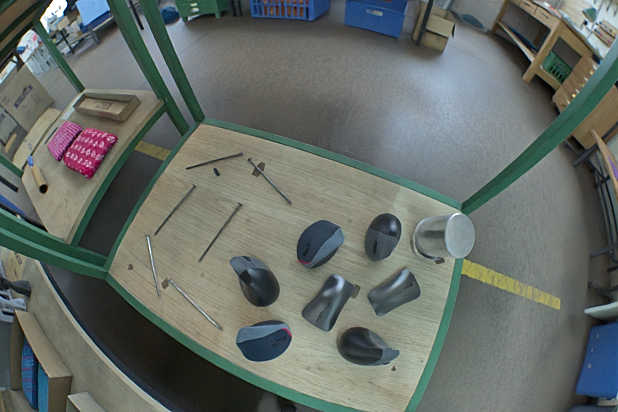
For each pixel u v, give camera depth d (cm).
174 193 50.7
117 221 65.7
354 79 92.0
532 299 51.1
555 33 56.5
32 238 25.4
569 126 15.8
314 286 42.1
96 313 52.1
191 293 41.4
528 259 57.2
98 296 54.6
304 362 36.3
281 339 36.1
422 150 75.3
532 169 73.6
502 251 59.3
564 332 42.3
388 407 31.5
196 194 50.4
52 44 35.3
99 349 26.8
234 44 111.1
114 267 43.0
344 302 39.2
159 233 46.6
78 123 53.9
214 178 52.0
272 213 48.2
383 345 34.1
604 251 42.4
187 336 37.8
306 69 95.4
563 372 34.2
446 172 71.6
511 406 35.5
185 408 42.6
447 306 39.2
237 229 46.9
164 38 33.7
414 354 35.8
